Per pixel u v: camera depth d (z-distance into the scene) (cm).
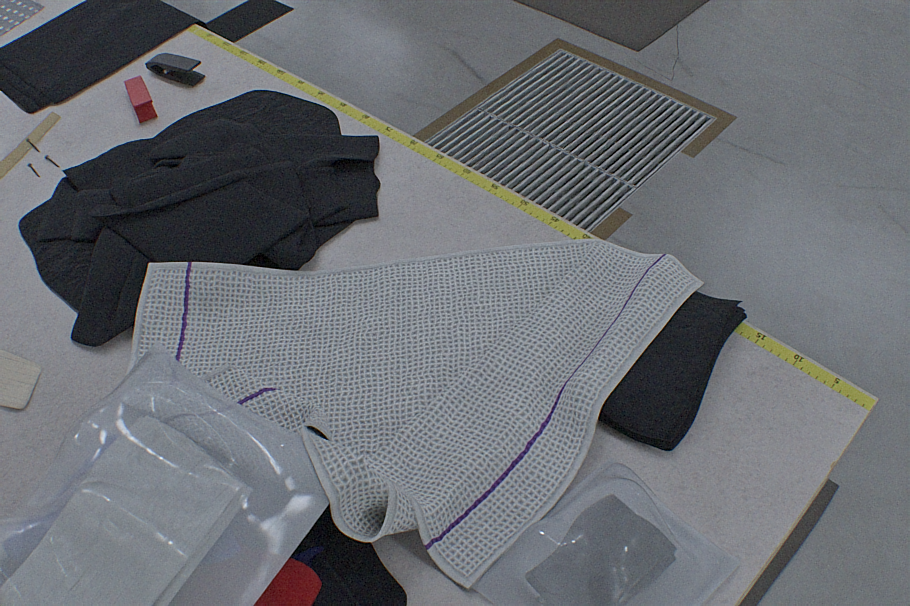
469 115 279.0
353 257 111.2
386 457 90.2
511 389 94.9
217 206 110.6
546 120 275.1
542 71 293.4
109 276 107.0
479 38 308.9
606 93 283.8
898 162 255.0
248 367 100.0
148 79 142.2
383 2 330.3
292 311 105.3
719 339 95.5
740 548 82.1
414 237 113.0
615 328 96.7
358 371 98.4
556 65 297.7
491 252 110.1
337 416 94.7
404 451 90.8
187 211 110.5
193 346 102.5
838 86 282.0
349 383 97.5
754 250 233.1
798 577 171.1
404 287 106.5
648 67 292.3
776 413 92.2
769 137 264.9
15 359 102.5
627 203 247.7
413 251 111.3
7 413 97.4
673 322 97.7
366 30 317.0
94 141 131.6
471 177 120.1
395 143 126.0
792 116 271.6
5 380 100.5
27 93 141.9
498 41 307.0
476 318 102.9
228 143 124.9
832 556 173.5
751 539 82.7
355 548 84.2
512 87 289.2
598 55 298.2
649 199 248.4
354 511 79.7
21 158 130.3
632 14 314.9
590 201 252.0
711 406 93.4
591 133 272.3
